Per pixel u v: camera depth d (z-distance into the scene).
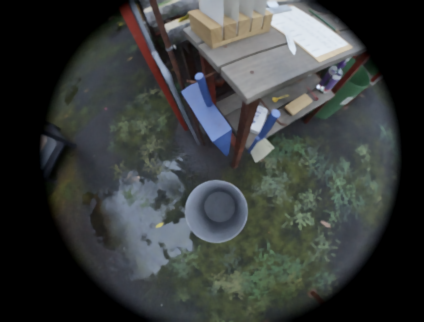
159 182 1.017
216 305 0.767
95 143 1.125
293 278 0.799
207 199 0.974
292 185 0.983
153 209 0.964
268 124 0.315
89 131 1.164
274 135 1.092
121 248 0.883
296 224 0.907
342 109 1.153
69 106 1.278
